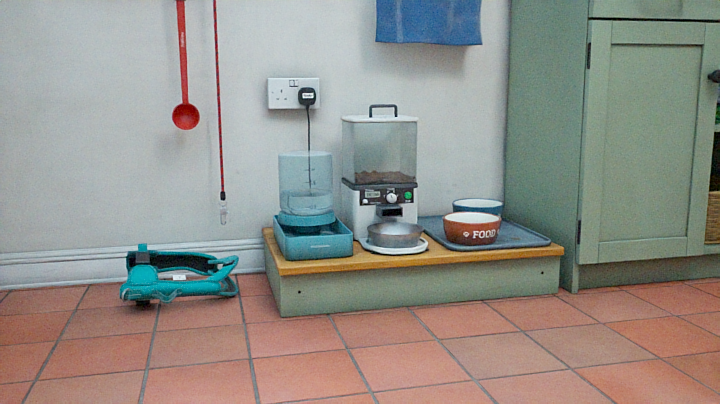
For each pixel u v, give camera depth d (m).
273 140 1.874
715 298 1.654
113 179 1.788
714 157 2.110
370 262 1.539
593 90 1.586
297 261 1.536
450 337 1.408
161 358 1.306
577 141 1.637
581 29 1.597
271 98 1.817
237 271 1.896
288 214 1.690
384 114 1.939
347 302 1.564
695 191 1.706
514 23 1.936
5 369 1.259
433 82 1.958
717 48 1.649
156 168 1.810
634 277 1.768
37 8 1.673
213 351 1.339
